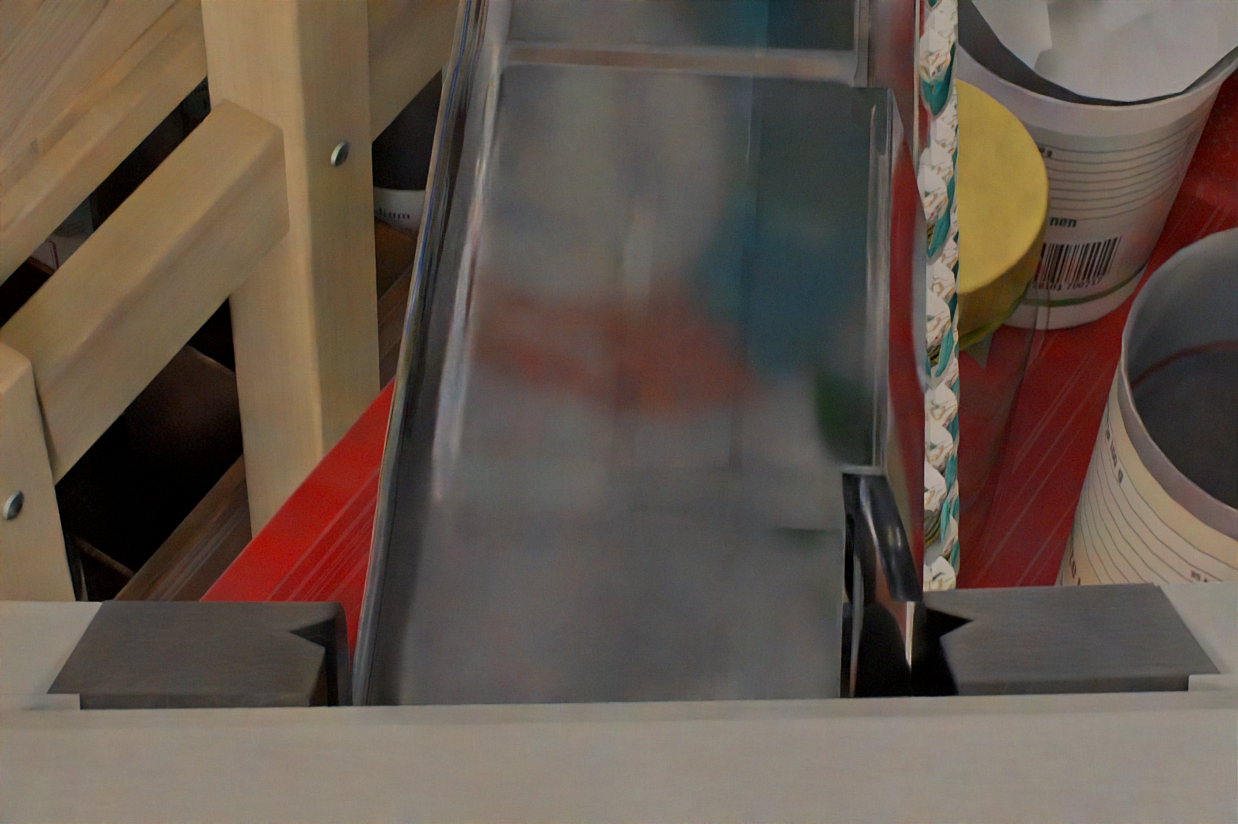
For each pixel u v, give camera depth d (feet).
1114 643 0.378
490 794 0.222
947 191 0.525
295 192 2.795
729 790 0.222
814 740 0.233
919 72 0.505
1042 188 2.026
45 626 0.392
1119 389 1.973
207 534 3.411
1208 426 2.201
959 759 0.228
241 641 0.385
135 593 3.355
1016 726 0.235
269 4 2.608
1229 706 0.241
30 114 1.658
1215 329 2.104
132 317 2.650
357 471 1.954
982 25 2.401
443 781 0.225
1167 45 2.189
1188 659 0.369
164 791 0.223
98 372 2.643
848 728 0.236
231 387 3.596
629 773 0.226
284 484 3.208
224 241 2.737
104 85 2.654
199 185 2.691
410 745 0.233
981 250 1.994
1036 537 2.307
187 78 2.726
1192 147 2.291
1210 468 2.246
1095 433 2.364
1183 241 2.479
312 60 2.671
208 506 3.424
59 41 1.657
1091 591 0.405
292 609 0.402
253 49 2.670
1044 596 0.403
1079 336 2.418
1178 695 0.252
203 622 0.394
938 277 0.515
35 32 1.626
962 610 0.396
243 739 0.235
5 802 0.221
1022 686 0.362
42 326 2.595
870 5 0.452
